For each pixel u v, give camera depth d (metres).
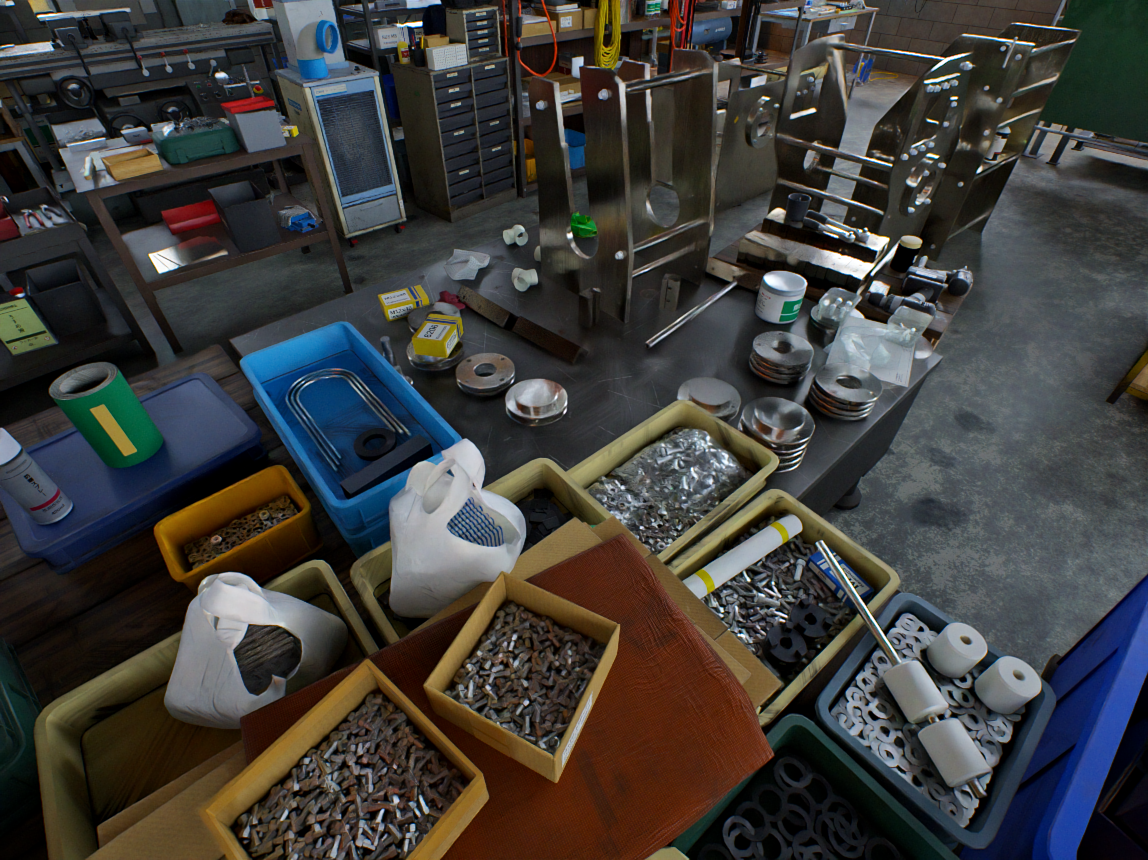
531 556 0.891
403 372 1.653
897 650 0.974
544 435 1.453
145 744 0.835
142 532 1.236
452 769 0.652
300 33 2.890
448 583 0.844
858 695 0.909
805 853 0.775
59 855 0.673
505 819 0.630
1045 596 1.789
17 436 1.465
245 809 0.616
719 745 0.685
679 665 0.756
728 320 1.844
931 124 3.165
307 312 1.901
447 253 3.583
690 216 1.905
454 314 1.813
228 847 0.542
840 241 2.092
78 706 0.822
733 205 4.104
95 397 1.128
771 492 1.193
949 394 2.529
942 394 2.529
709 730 0.695
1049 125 4.750
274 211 3.167
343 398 1.408
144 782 0.798
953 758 0.785
